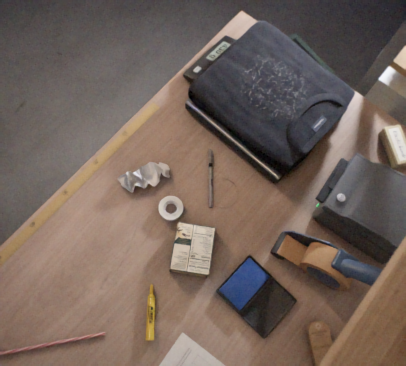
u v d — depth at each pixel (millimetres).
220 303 899
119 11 2215
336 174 898
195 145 1015
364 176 890
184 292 903
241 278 905
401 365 447
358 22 2276
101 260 915
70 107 2019
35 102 2018
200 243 901
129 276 907
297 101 955
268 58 990
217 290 903
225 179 991
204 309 894
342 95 973
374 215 840
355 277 780
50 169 1914
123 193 966
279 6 2282
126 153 999
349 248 953
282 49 1002
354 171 894
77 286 895
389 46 999
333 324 898
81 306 882
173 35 2184
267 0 2291
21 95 2026
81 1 2222
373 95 1267
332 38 2232
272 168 957
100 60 2112
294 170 1008
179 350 865
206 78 965
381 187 863
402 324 461
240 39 1006
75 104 2026
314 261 827
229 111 948
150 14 2219
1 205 1848
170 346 866
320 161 1019
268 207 974
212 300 900
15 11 2180
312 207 980
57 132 1974
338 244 955
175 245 897
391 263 491
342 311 908
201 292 905
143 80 2089
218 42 1089
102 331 869
